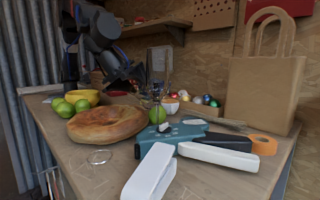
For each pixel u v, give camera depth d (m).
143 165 0.230
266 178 0.269
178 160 0.316
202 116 0.512
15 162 1.252
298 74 0.376
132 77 0.430
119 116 0.484
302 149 0.540
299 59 0.369
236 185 0.254
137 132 0.412
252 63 0.439
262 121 0.445
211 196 0.233
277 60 0.399
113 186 0.251
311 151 0.524
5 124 1.173
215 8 0.639
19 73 1.174
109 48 0.424
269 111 0.429
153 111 0.469
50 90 0.947
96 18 0.369
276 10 0.385
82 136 0.351
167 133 0.337
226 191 0.242
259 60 0.426
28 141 1.296
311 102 0.505
